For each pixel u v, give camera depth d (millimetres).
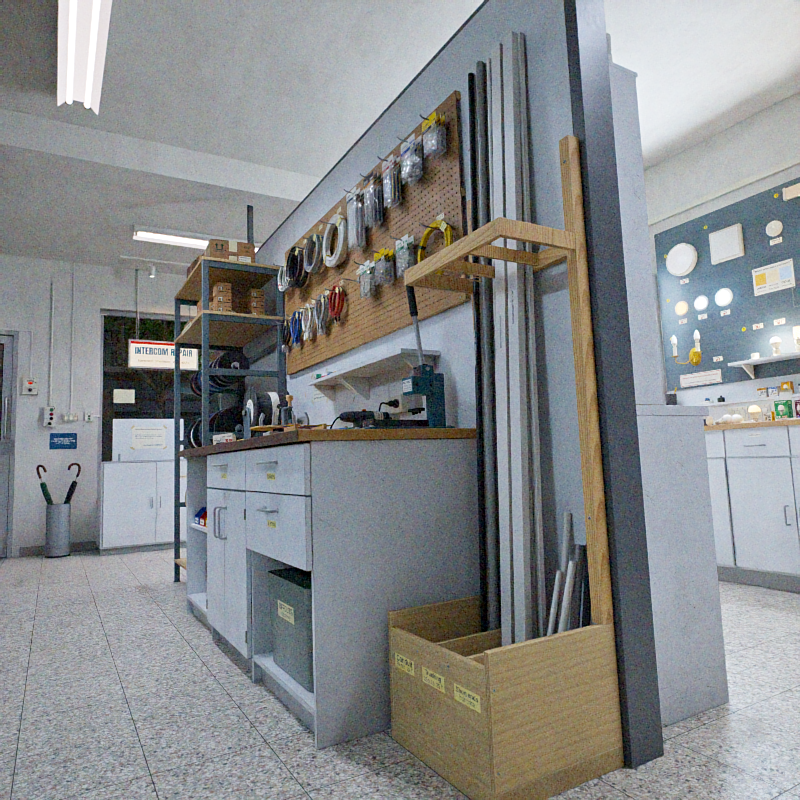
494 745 1283
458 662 1397
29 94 3389
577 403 1566
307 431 1681
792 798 1304
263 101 3536
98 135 3753
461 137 2123
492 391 1826
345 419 2147
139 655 2488
